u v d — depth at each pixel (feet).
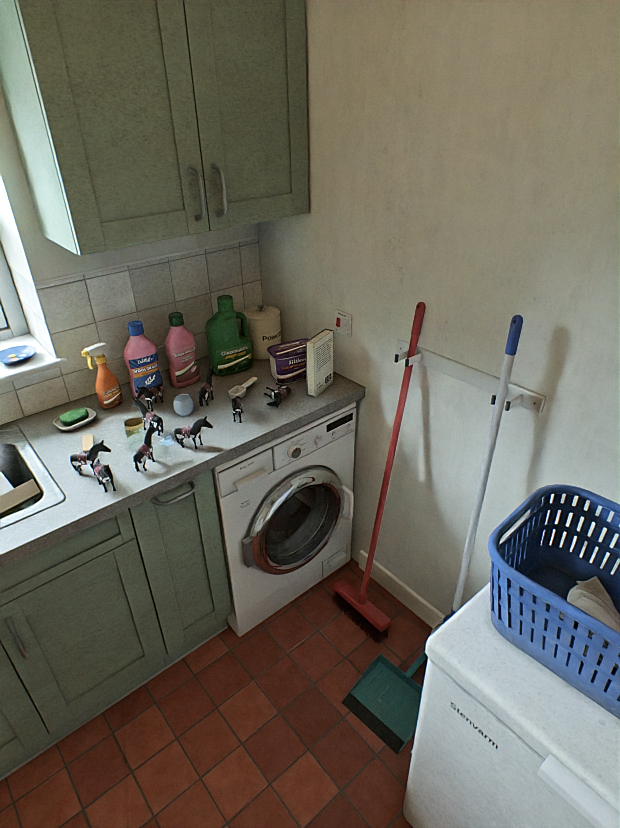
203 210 4.848
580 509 3.803
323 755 5.517
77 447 5.227
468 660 3.415
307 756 5.509
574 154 3.588
